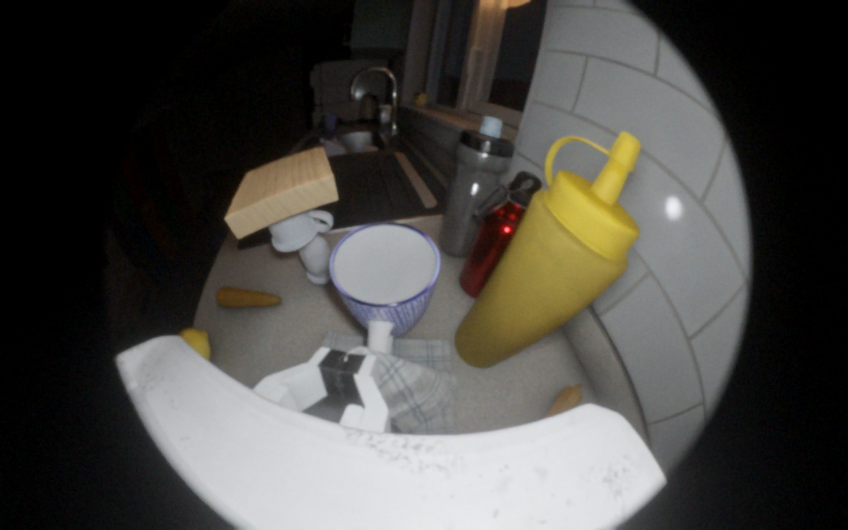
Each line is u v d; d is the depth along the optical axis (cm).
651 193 9.7
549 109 18.9
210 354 13.0
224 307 18.3
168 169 63.9
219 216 161.7
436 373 13.7
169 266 84.4
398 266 20.5
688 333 5.3
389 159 60.2
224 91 118.0
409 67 73.5
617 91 8.4
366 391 5.6
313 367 6.4
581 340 20.1
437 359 19.9
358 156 61.2
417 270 19.4
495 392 17.7
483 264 21.5
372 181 47.6
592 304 19.4
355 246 16.5
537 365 20.0
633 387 11.0
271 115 236.3
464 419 15.5
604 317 17.5
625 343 13.9
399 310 11.9
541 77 17.2
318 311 21.9
